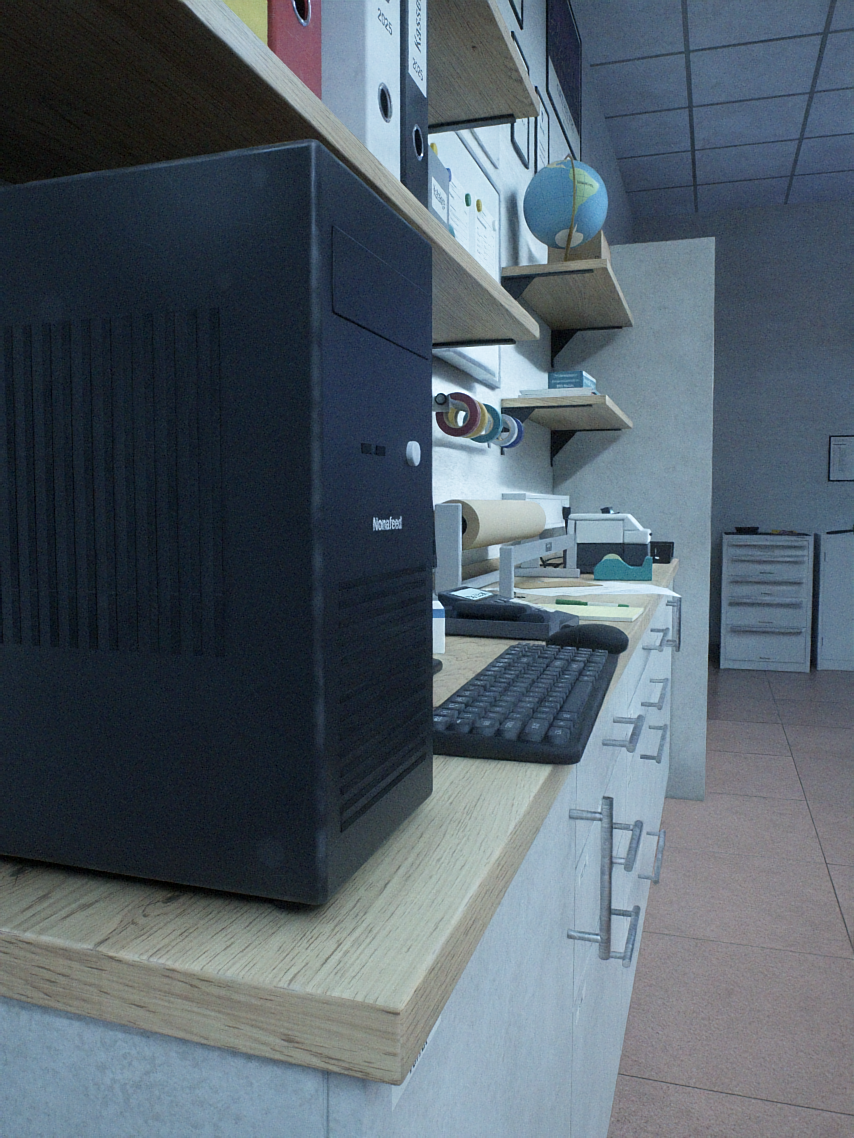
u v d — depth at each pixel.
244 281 0.394
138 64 0.541
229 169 0.393
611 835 0.872
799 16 3.682
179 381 0.408
